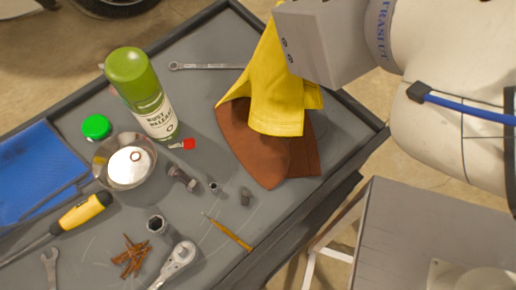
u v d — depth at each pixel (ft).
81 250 1.870
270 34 1.473
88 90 2.236
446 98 0.575
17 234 1.914
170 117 1.965
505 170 0.525
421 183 5.201
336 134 2.137
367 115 2.126
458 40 0.561
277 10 0.920
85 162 2.064
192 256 1.764
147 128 1.955
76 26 6.571
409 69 0.658
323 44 0.792
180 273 1.774
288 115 1.711
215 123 2.182
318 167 2.038
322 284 4.634
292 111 1.701
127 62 1.581
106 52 6.314
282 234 1.832
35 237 1.904
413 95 0.607
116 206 1.967
